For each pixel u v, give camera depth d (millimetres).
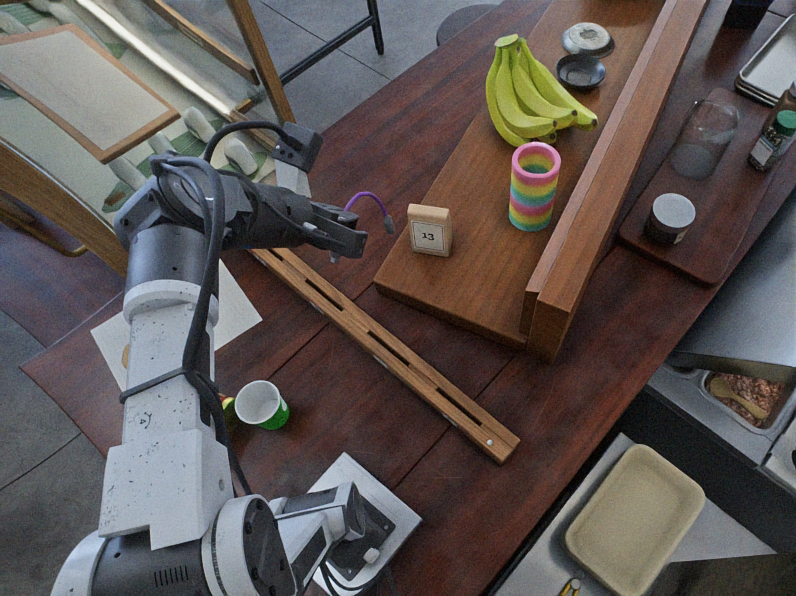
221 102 1158
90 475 1769
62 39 893
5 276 1018
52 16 1242
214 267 278
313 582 666
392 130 979
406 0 2808
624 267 855
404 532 674
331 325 815
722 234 855
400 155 954
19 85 849
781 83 1007
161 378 290
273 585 285
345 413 757
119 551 263
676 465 1107
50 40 890
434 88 1025
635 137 737
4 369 1932
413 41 2661
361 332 770
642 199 885
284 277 809
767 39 1085
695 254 840
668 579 854
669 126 982
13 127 1113
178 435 281
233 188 394
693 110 1000
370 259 864
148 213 341
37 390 1897
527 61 864
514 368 784
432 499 708
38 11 1242
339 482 700
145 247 325
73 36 898
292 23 2737
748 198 886
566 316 637
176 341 308
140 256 322
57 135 1112
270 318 820
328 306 788
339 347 800
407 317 820
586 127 850
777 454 867
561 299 632
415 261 815
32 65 867
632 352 794
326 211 490
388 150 959
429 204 859
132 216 347
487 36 1090
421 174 936
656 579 902
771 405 938
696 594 700
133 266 322
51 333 968
